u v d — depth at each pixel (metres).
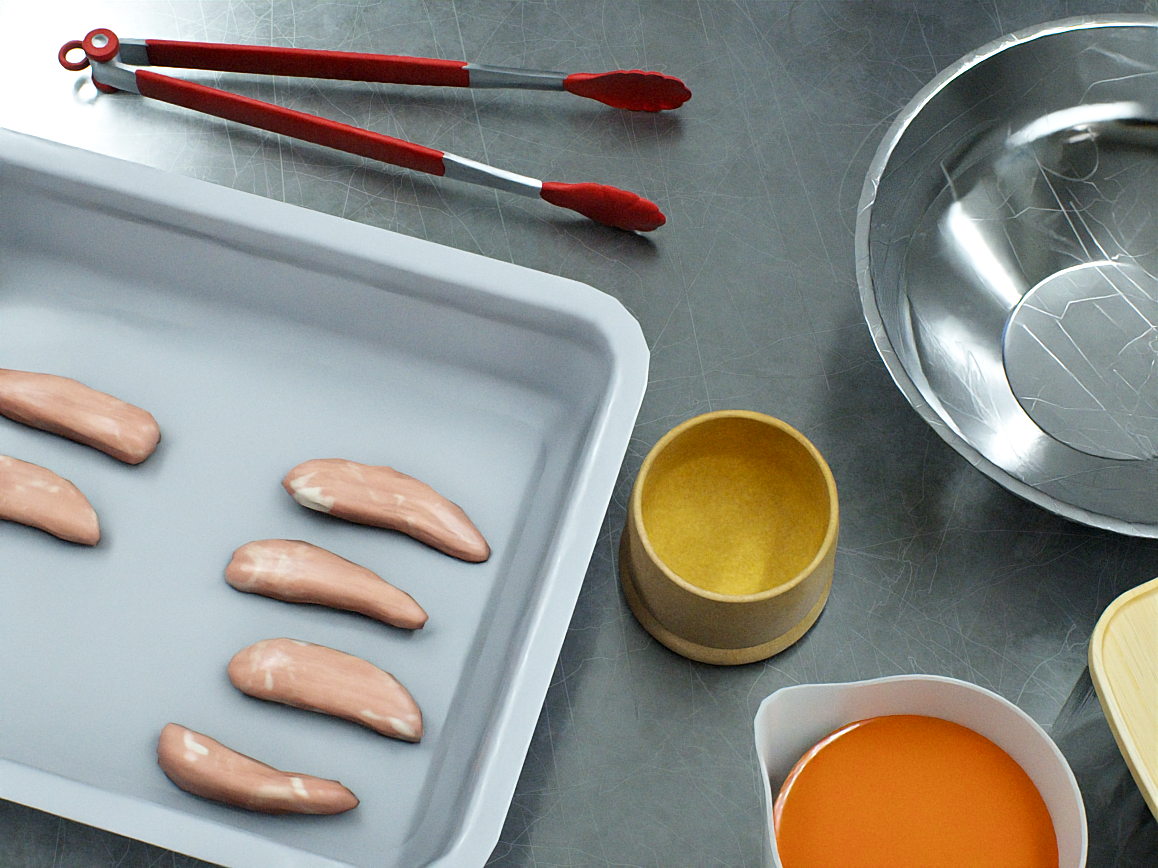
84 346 1.014
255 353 1.013
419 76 1.063
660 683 0.951
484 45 1.089
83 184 0.980
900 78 1.084
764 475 0.972
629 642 0.959
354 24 1.093
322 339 1.010
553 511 0.973
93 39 1.052
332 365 1.011
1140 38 1.001
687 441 0.948
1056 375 1.014
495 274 0.960
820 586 0.927
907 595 0.970
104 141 1.063
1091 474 0.984
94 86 1.076
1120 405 1.008
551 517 0.972
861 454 0.998
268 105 1.043
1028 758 0.814
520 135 1.067
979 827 0.814
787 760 0.846
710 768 0.936
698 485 0.974
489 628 0.959
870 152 1.066
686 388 1.011
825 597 0.954
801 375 1.015
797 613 0.927
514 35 1.092
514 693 0.880
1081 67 1.009
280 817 0.922
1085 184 1.035
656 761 0.937
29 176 0.987
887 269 0.979
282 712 0.941
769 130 1.070
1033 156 1.029
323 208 1.049
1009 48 0.990
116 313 1.021
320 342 1.011
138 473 0.987
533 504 0.983
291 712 0.942
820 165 1.062
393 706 0.928
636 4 1.100
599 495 0.917
